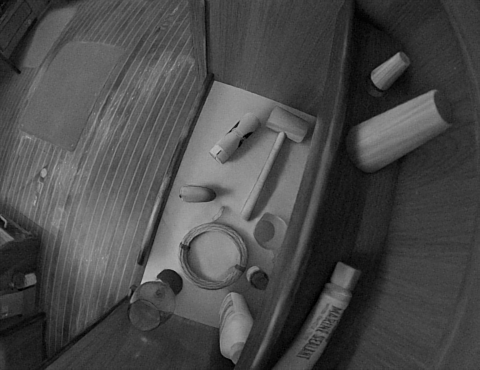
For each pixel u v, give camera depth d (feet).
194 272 1.907
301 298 0.756
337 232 0.790
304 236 0.669
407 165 0.788
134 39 5.194
